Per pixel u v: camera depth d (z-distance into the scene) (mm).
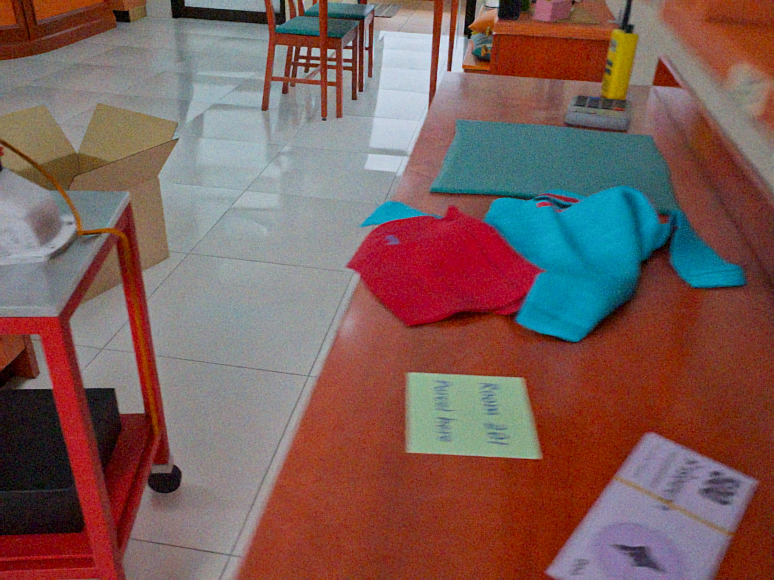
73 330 2095
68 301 955
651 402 547
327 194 3039
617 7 2068
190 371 1944
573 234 758
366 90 4505
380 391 546
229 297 2284
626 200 752
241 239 2643
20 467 1185
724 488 470
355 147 3570
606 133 1107
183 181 3106
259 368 1966
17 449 1221
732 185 864
